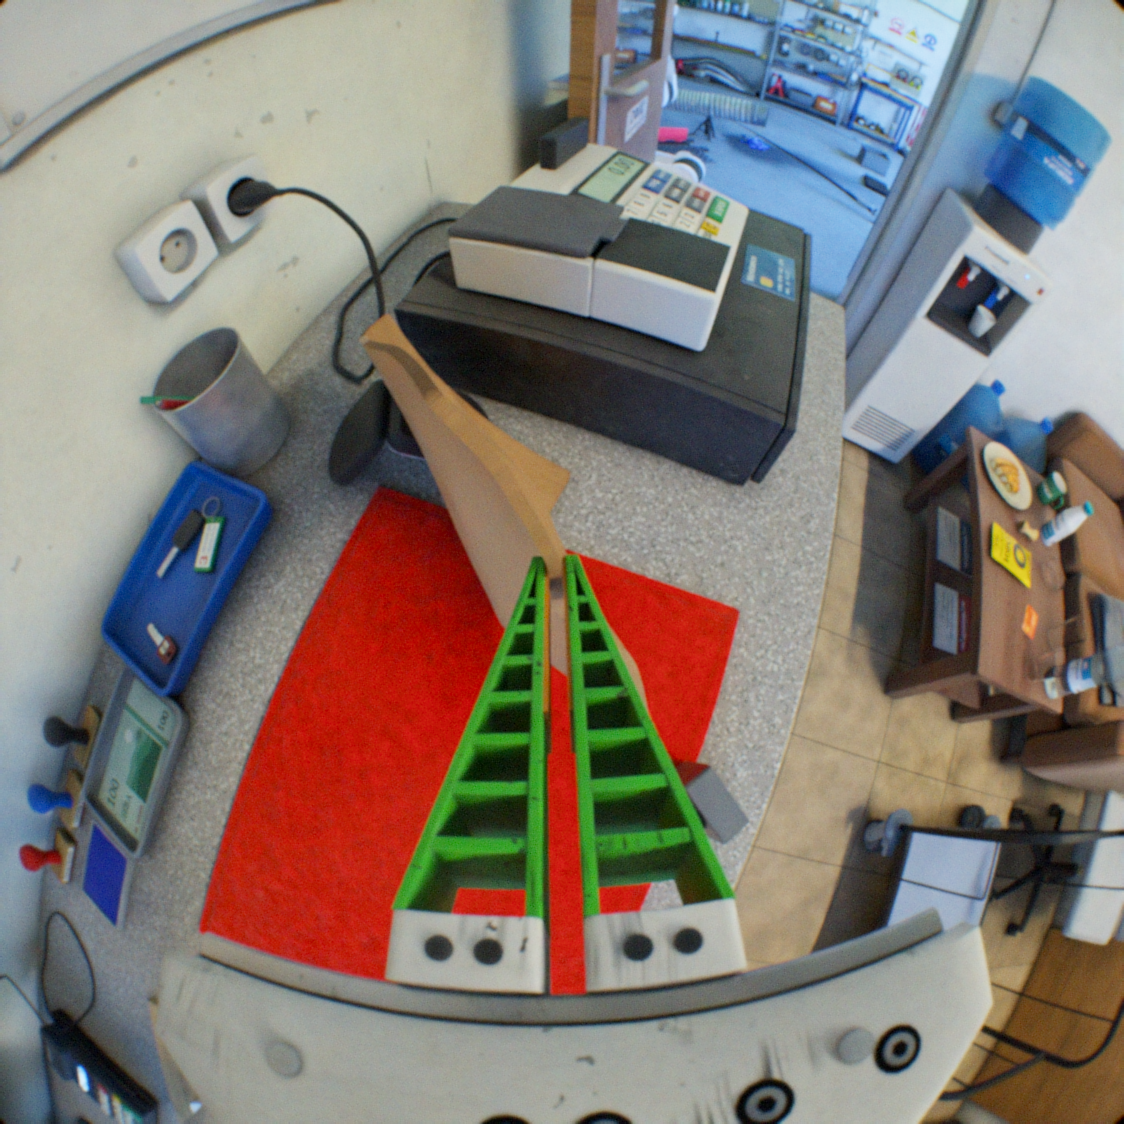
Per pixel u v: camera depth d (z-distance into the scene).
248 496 0.384
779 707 0.328
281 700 0.321
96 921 0.220
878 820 1.005
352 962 0.247
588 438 0.413
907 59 2.333
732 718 0.326
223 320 0.362
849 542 1.380
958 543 1.225
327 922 0.258
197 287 0.312
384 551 0.367
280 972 0.050
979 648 0.816
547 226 0.294
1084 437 0.965
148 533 0.351
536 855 0.067
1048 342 0.922
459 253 0.316
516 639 0.121
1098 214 0.444
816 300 0.509
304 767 0.303
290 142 0.303
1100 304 0.657
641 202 0.336
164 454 0.360
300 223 0.386
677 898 0.277
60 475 0.245
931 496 1.297
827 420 0.430
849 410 1.402
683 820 0.072
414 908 0.061
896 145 3.398
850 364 1.469
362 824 0.290
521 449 0.392
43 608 0.253
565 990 0.246
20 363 0.170
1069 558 0.968
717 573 0.367
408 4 0.271
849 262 2.042
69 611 0.285
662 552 0.374
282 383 0.445
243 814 0.285
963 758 1.102
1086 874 0.533
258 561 0.368
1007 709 0.911
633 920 0.057
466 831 0.086
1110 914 0.426
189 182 0.235
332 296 0.498
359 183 0.427
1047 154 0.359
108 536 0.318
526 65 0.537
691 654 0.339
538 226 0.294
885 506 1.435
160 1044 0.168
